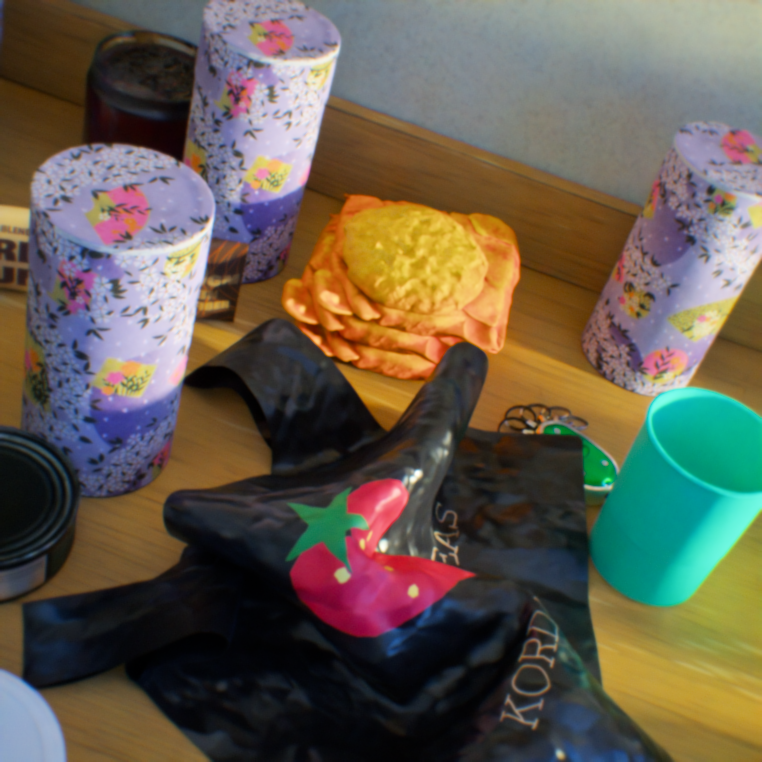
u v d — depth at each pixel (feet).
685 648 1.968
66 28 2.626
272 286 2.423
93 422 1.780
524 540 2.026
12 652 1.659
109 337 1.665
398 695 1.705
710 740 1.840
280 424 2.020
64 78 2.710
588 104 2.486
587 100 2.482
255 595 1.825
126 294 1.611
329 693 1.727
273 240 2.358
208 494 1.740
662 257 2.257
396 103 2.603
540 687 1.579
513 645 1.685
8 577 1.667
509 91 2.515
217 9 2.139
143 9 2.624
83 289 1.605
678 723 1.850
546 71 2.466
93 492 1.890
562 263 2.665
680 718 1.858
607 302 2.421
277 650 1.760
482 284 2.219
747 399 2.533
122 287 1.601
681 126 2.462
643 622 1.988
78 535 1.837
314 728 1.656
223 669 1.712
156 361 1.737
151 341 1.699
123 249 1.557
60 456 1.813
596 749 1.559
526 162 2.609
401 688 1.697
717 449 2.030
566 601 1.971
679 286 2.266
